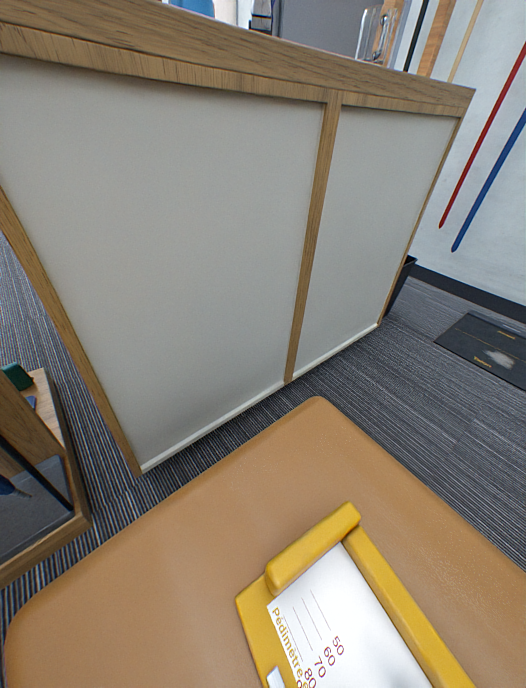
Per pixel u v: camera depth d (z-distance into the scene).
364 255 0.827
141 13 0.275
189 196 0.404
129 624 0.241
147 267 0.419
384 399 1.019
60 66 0.267
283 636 0.234
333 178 0.575
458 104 0.708
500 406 1.030
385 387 1.065
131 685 0.219
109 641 0.234
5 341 1.127
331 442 0.384
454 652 0.243
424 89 0.596
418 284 1.774
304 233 0.601
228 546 0.285
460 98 0.700
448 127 0.756
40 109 0.272
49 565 0.607
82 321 0.398
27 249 0.309
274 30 2.109
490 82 1.285
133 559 0.273
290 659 0.225
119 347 0.459
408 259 1.306
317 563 0.271
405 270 1.248
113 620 0.243
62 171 0.303
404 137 0.656
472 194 1.460
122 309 0.428
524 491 0.796
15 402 0.560
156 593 0.256
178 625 0.242
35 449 0.644
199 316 0.537
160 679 0.221
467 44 1.303
